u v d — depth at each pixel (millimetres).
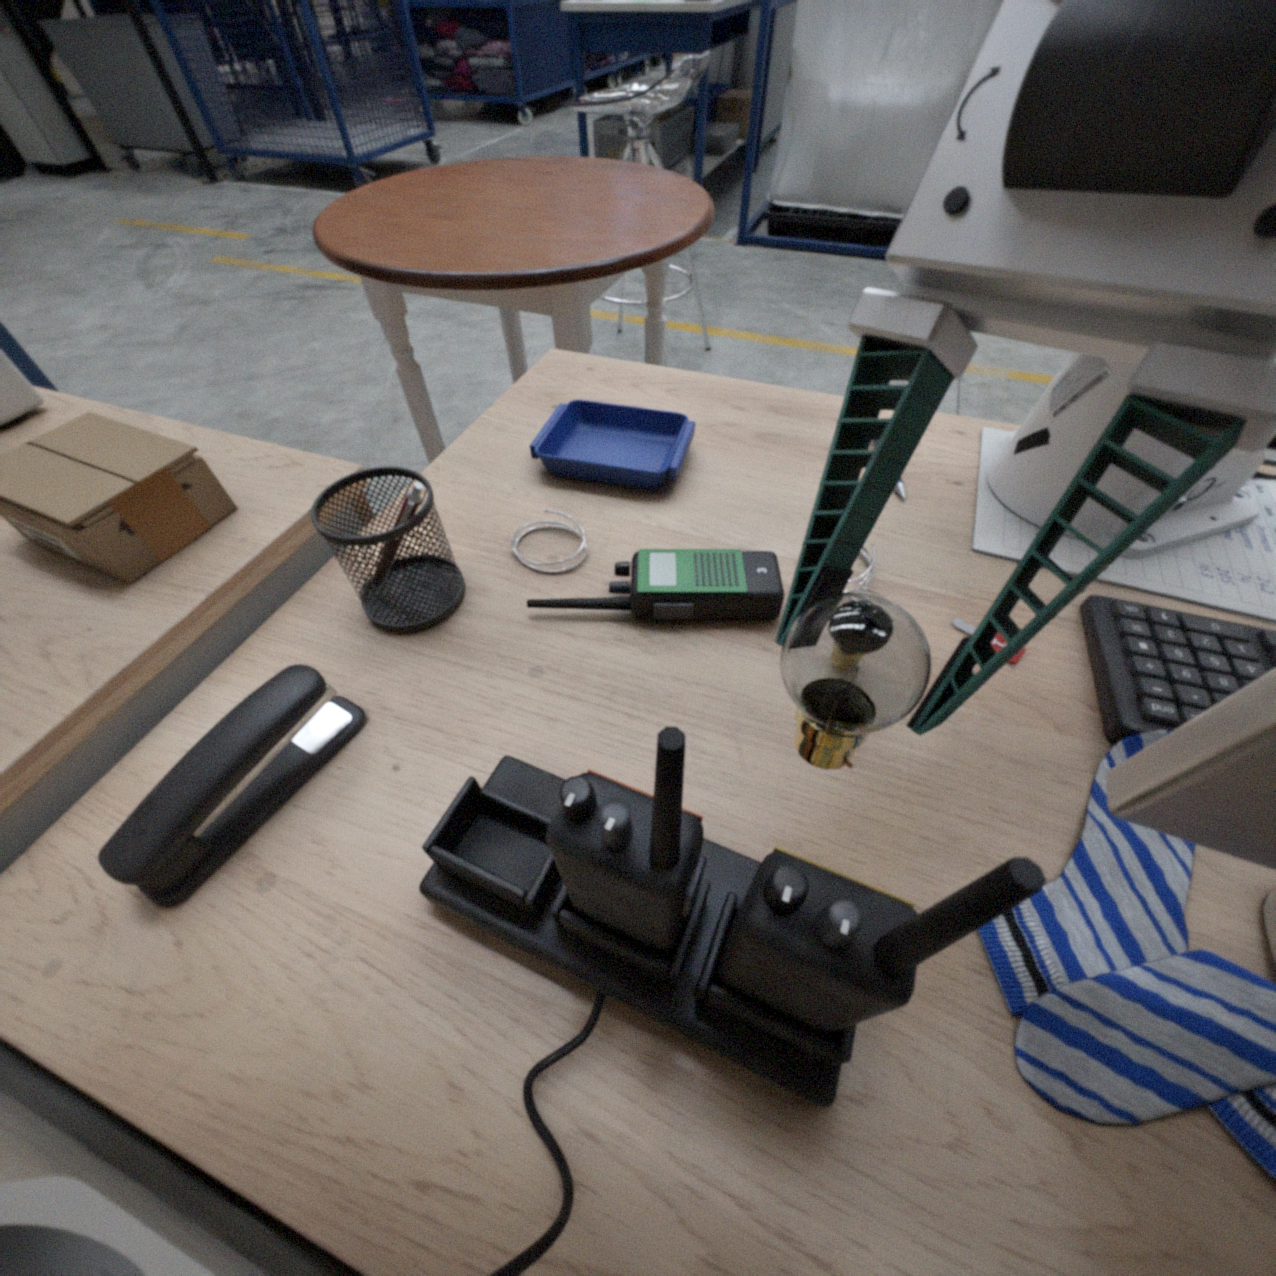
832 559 194
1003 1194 243
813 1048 239
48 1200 130
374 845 342
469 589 477
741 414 645
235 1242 257
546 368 722
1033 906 313
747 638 439
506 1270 170
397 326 1210
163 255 3215
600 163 1345
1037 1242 234
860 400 188
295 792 362
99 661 381
